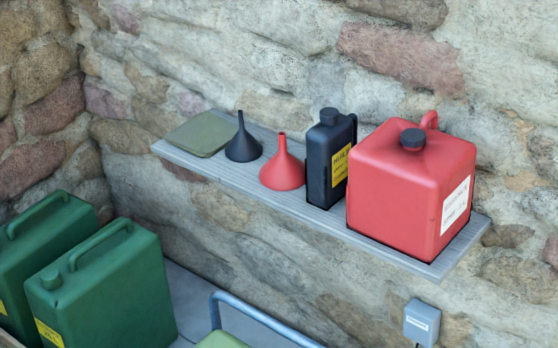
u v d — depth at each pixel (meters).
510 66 1.379
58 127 2.339
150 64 2.077
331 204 1.602
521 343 1.728
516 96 1.410
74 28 2.259
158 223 2.532
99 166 2.532
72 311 1.837
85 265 1.911
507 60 1.383
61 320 1.829
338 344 2.169
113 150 2.432
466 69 1.452
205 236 2.371
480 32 1.393
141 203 2.508
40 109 2.263
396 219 1.439
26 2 2.119
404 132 1.426
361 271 1.969
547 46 1.317
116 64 2.219
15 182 2.281
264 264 2.227
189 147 1.805
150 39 2.025
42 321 1.908
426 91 1.547
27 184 2.319
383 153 1.417
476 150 1.439
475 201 1.570
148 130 2.274
